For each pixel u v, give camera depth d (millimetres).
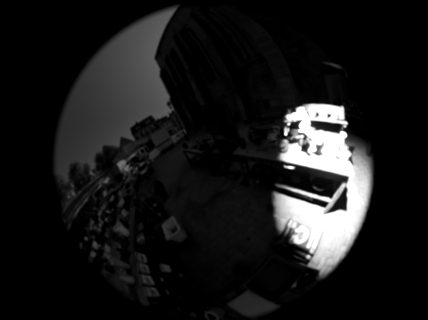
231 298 216
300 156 762
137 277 202
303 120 603
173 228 1561
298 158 784
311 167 659
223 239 1195
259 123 4665
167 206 2392
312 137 525
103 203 3414
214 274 732
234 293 262
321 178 847
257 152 1230
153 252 1002
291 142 1043
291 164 859
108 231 1984
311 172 679
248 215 1375
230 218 1472
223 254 983
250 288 222
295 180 1158
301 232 552
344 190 502
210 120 1851
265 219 1179
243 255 870
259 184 1788
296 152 862
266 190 1595
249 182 1958
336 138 516
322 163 546
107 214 2858
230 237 1184
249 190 1789
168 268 703
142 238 780
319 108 549
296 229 620
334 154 481
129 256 384
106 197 4094
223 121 1696
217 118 1756
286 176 1321
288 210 1081
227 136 1806
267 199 1442
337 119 373
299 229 595
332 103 1551
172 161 5795
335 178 420
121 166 9174
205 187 2451
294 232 611
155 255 910
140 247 606
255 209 1404
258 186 1762
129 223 816
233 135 1709
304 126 566
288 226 773
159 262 826
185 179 3229
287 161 856
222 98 1345
